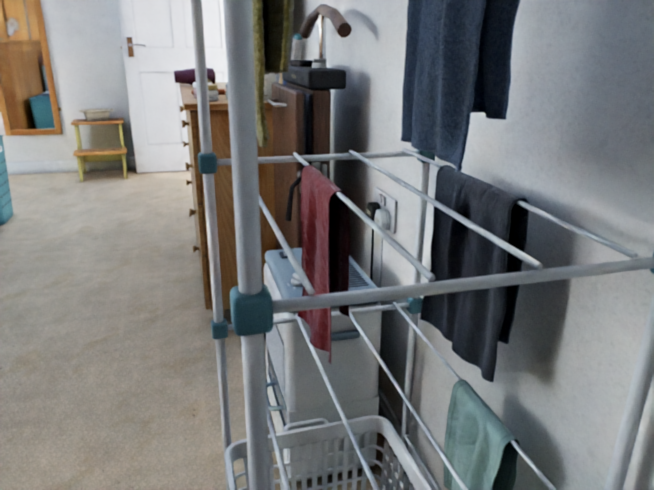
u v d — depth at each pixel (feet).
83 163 14.296
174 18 13.581
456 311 2.823
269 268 4.450
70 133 14.484
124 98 14.548
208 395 5.470
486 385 3.184
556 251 2.473
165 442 4.820
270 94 6.041
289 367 3.944
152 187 13.276
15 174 14.399
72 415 5.153
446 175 2.801
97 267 8.536
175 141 14.670
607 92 2.100
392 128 4.247
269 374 5.115
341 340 3.966
